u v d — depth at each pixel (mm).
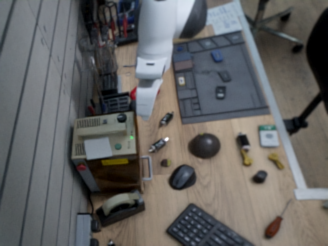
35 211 591
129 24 1452
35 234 583
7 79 514
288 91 1817
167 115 1085
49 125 712
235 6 1263
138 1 1486
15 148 525
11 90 526
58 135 776
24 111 575
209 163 964
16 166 523
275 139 911
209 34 1240
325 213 782
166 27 620
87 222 874
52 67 769
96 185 979
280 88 1846
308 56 1108
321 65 1041
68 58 937
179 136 1052
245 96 1034
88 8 1266
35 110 631
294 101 1772
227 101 1049
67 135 864
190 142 1025
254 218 837
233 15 1241
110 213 937
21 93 578
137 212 953
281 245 782
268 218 824
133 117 810
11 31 544
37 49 670
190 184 947
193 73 1156
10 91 522
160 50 652
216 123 1025
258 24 1956
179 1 671
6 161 490
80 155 810
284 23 2078
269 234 786
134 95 1203
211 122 1034
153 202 966
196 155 994
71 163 881
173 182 952
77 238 861
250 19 2036
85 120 867
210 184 929
